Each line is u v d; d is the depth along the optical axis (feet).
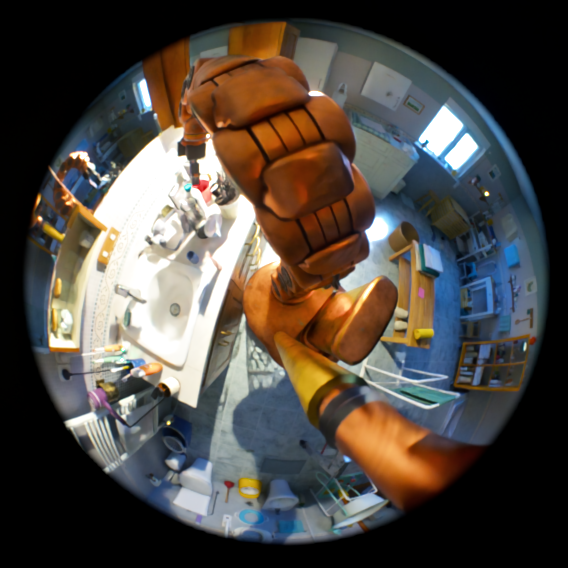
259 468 3.249
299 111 0.221
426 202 6.698
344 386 0.297
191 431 3.383
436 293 5.838
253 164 0.279
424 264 3.916
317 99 0.208
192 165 0.983
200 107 0.198
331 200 0.340
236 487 2.642
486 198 3.375
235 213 2.201
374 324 1.204
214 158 2.548
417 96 1.709
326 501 2.048
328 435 0.196
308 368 0.447
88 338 0.974
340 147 0.273
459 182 4.175
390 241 5.870
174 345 1.906
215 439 3.468
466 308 5.684
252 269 4.154
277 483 2.826
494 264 3.975
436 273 3.853
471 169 2.931
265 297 2.050
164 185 2.015
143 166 1.354
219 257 2.141
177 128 1.491
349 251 0.477
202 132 0.708
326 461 2.220
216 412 3.806
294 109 0.220
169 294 2.250
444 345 5.265
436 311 5.608
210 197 2.281
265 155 0.280
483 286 4.789
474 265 5.414
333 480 2.564
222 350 3.027
